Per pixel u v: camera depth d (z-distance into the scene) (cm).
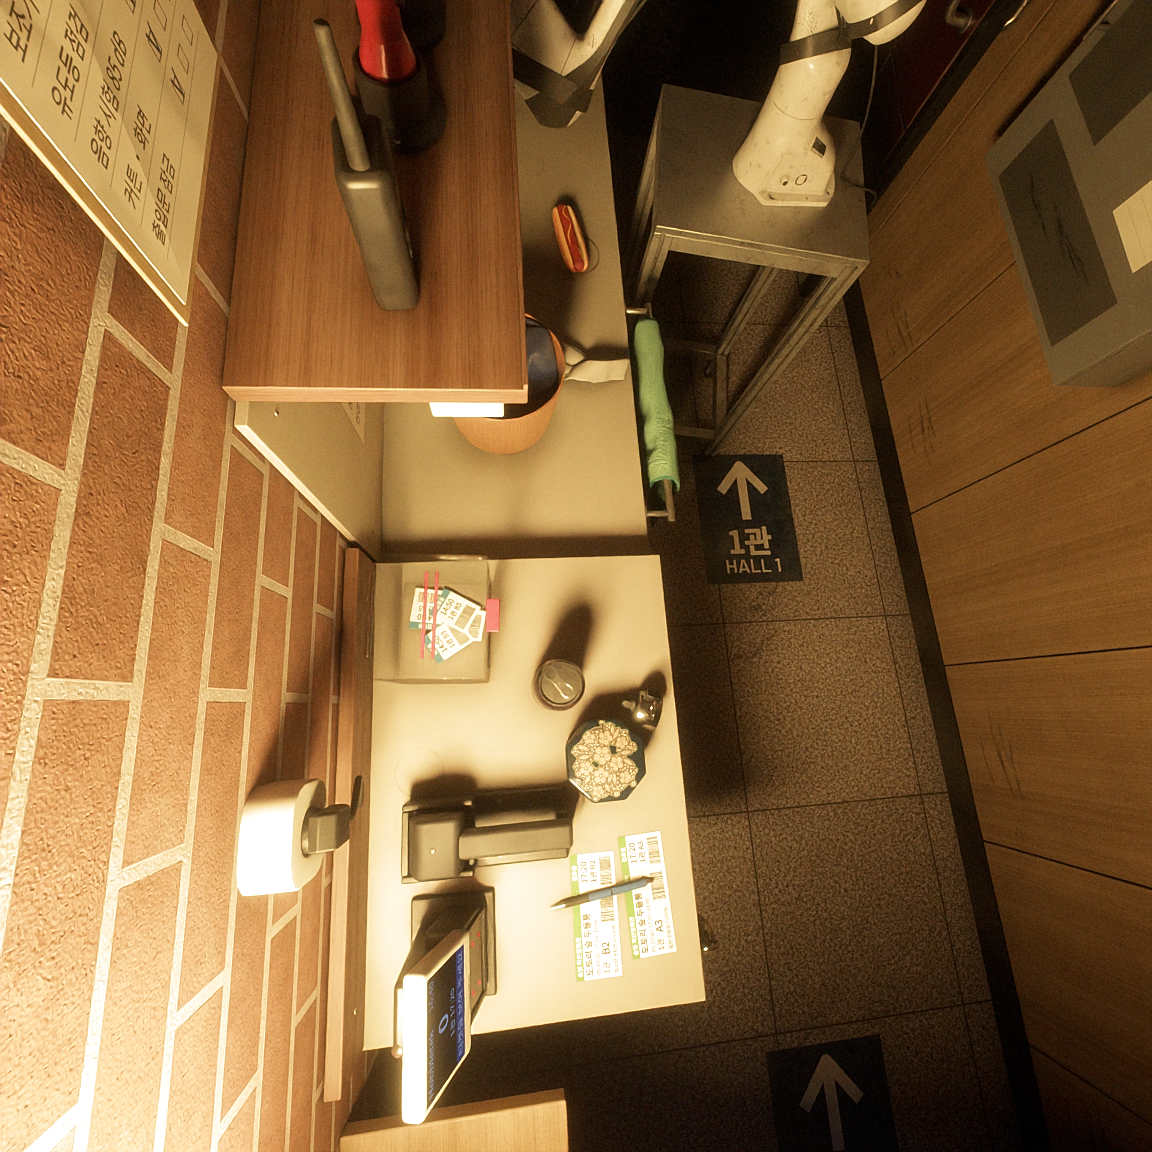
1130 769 125.4
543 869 71.4
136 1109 29.4
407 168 47.3
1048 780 144.9
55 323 25.9
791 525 195.5
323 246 44.4
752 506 195.5
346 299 43.5
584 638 79.5
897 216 192.2
